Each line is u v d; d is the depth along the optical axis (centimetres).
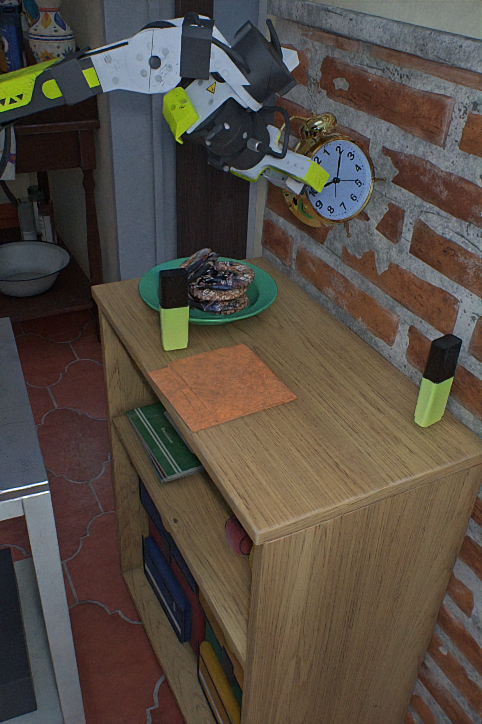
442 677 107.2
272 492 77.3
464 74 76.5
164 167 216.0
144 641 151.8
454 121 79.8
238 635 93.5
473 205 79.6
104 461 200.6
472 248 81.4
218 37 67.5
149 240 227.0
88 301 244.3
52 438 208.0
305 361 100.4
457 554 96.5
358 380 96.9
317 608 86.2
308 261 115.7
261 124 71.2
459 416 90.3
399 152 89.2
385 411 91.1
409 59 83.7
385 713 115.2
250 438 85.1
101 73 63.9
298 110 108.3
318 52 100.4
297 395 93.2
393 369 99.7
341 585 86.0
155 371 95.7
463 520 92.0
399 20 84.7
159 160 212.8
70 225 281.7
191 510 112.6
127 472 141.6
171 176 218.7
